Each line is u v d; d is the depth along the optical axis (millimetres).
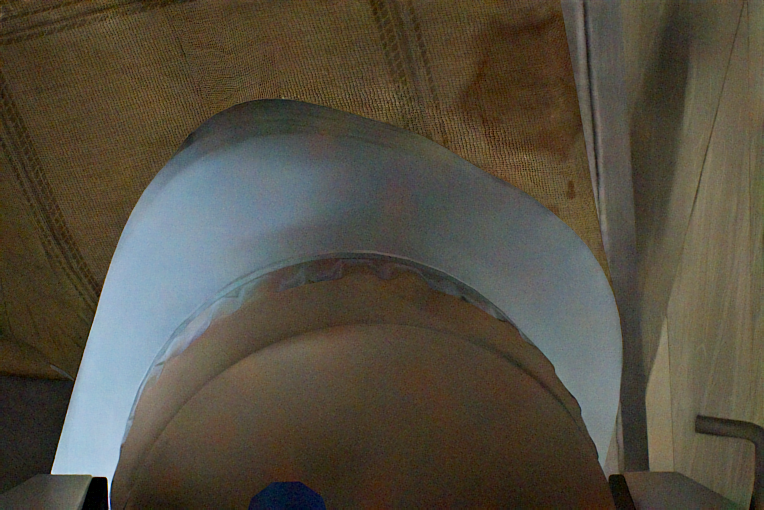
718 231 1115
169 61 562
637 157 840
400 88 568
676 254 972
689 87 960
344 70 565
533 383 228
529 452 228
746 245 1252
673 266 967
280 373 225
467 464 227
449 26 552
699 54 981
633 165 833
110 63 560
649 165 871
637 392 713
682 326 1017
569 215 589
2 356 748
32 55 555
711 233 1088
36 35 550
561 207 588
